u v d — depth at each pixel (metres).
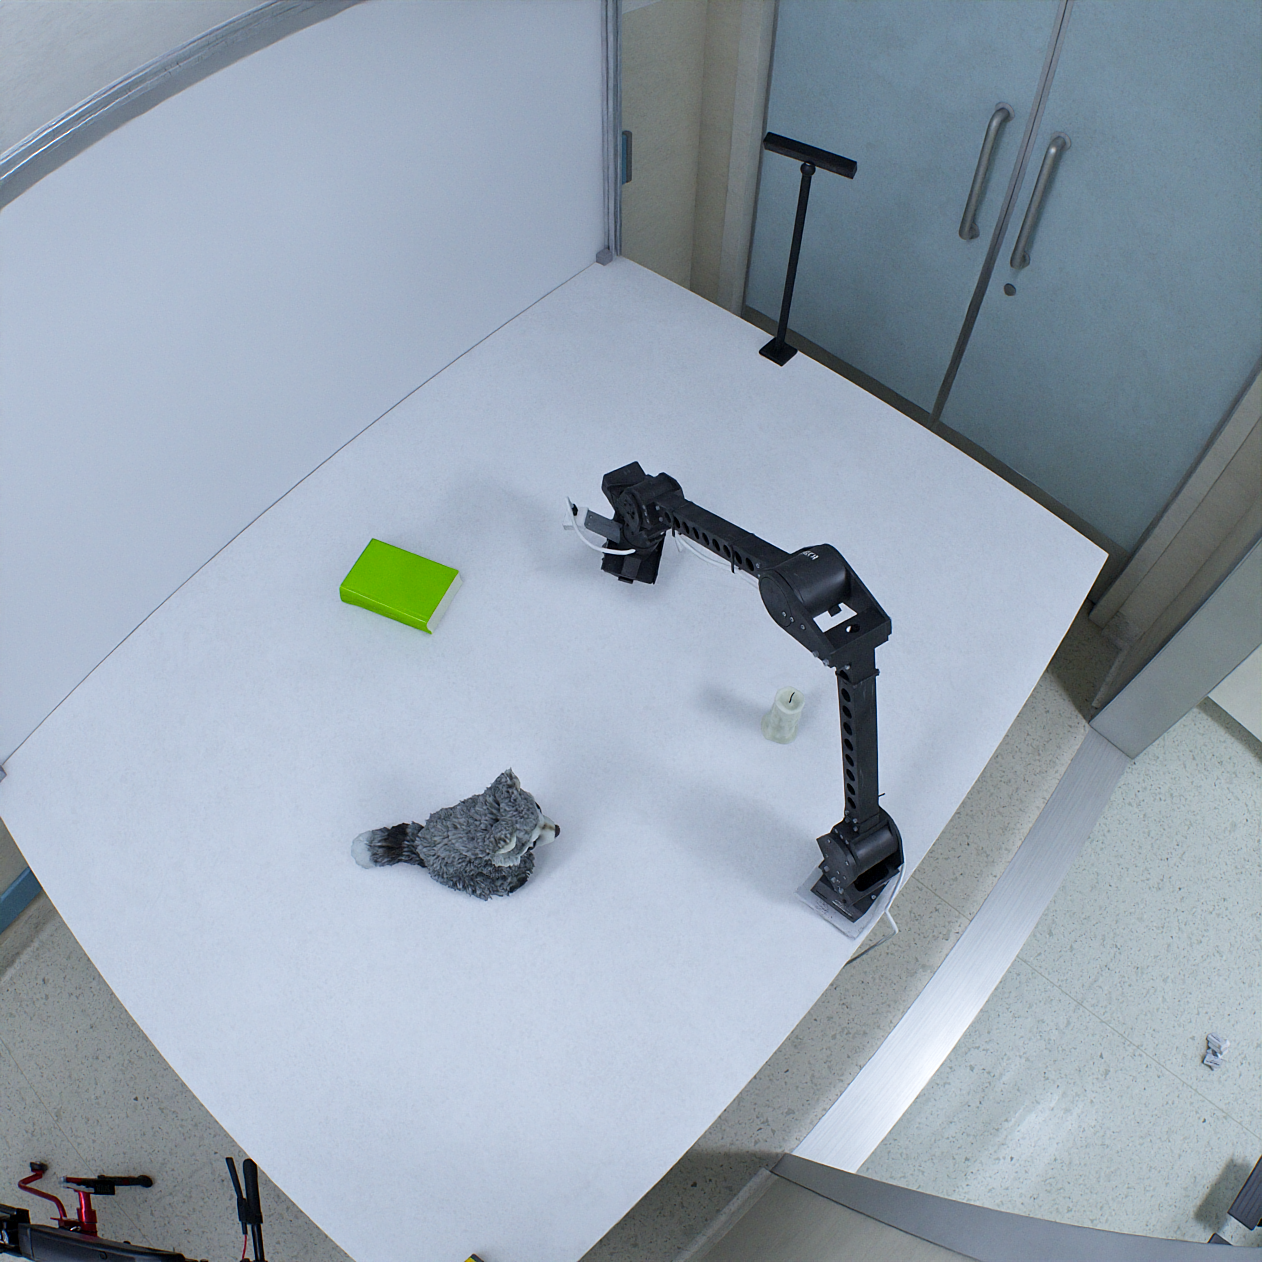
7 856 1.682
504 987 1.229
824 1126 1.757
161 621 1.525
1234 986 1.844
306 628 1.519
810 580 0.967
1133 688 2.019
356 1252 1.011
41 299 0.978
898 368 2.390
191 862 1.306
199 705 1.444
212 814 1.348
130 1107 1.713
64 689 1.431
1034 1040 1.830
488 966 1.244
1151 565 2.096
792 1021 1.203
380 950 1.251
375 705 1.449
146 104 0.916
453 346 1.804
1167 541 2.004
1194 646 1.775
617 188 1.836
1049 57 1.404
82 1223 1.323
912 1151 1.715
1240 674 2.022
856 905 1.212
